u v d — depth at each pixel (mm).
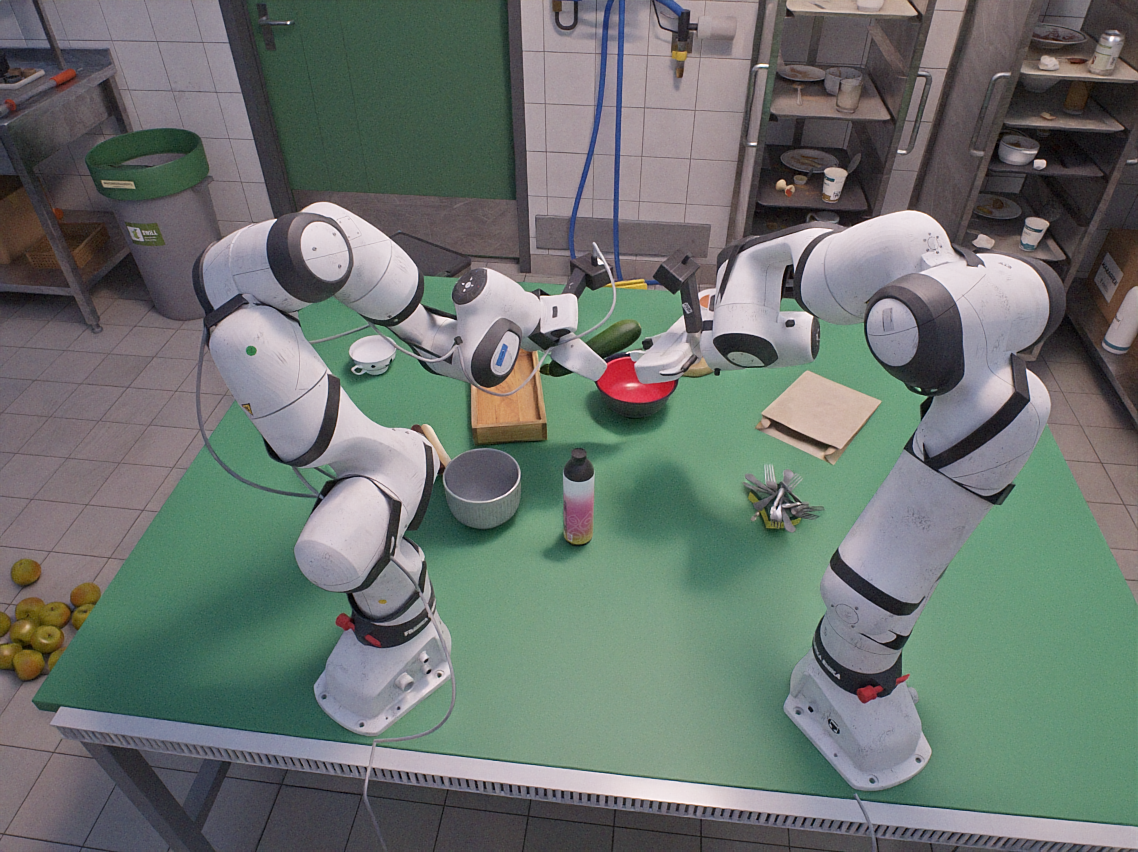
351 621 1153
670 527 1461
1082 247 2603
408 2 3072
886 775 1098
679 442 1637
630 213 3430
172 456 2740
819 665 1121
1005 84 2320
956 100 2776
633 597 1342
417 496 1050
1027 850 1068
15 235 3342
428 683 1207
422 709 1185
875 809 1075
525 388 1755
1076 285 3235
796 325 1161
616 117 2932
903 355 764
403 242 2591
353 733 1155
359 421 981
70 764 1906
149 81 3287
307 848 1765
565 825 1807
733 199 3192
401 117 3379
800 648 1266
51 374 3096
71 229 3464
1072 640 1274
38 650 2096
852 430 1635
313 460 946
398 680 1159
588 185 3369
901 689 1104
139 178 2918
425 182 3564
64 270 3114
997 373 772
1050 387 3040
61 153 3554
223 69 3219
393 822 1811
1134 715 1173
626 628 1295
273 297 908
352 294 1042
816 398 1727
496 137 3389
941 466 816
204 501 1508
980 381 771
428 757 1132
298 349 914
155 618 1306
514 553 1414
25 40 3228
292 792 1861
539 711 1183
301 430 924
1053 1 2713
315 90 3344
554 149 3283
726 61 2978
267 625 1297
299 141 3503
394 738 1111
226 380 904
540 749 1138
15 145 2781
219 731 1159
